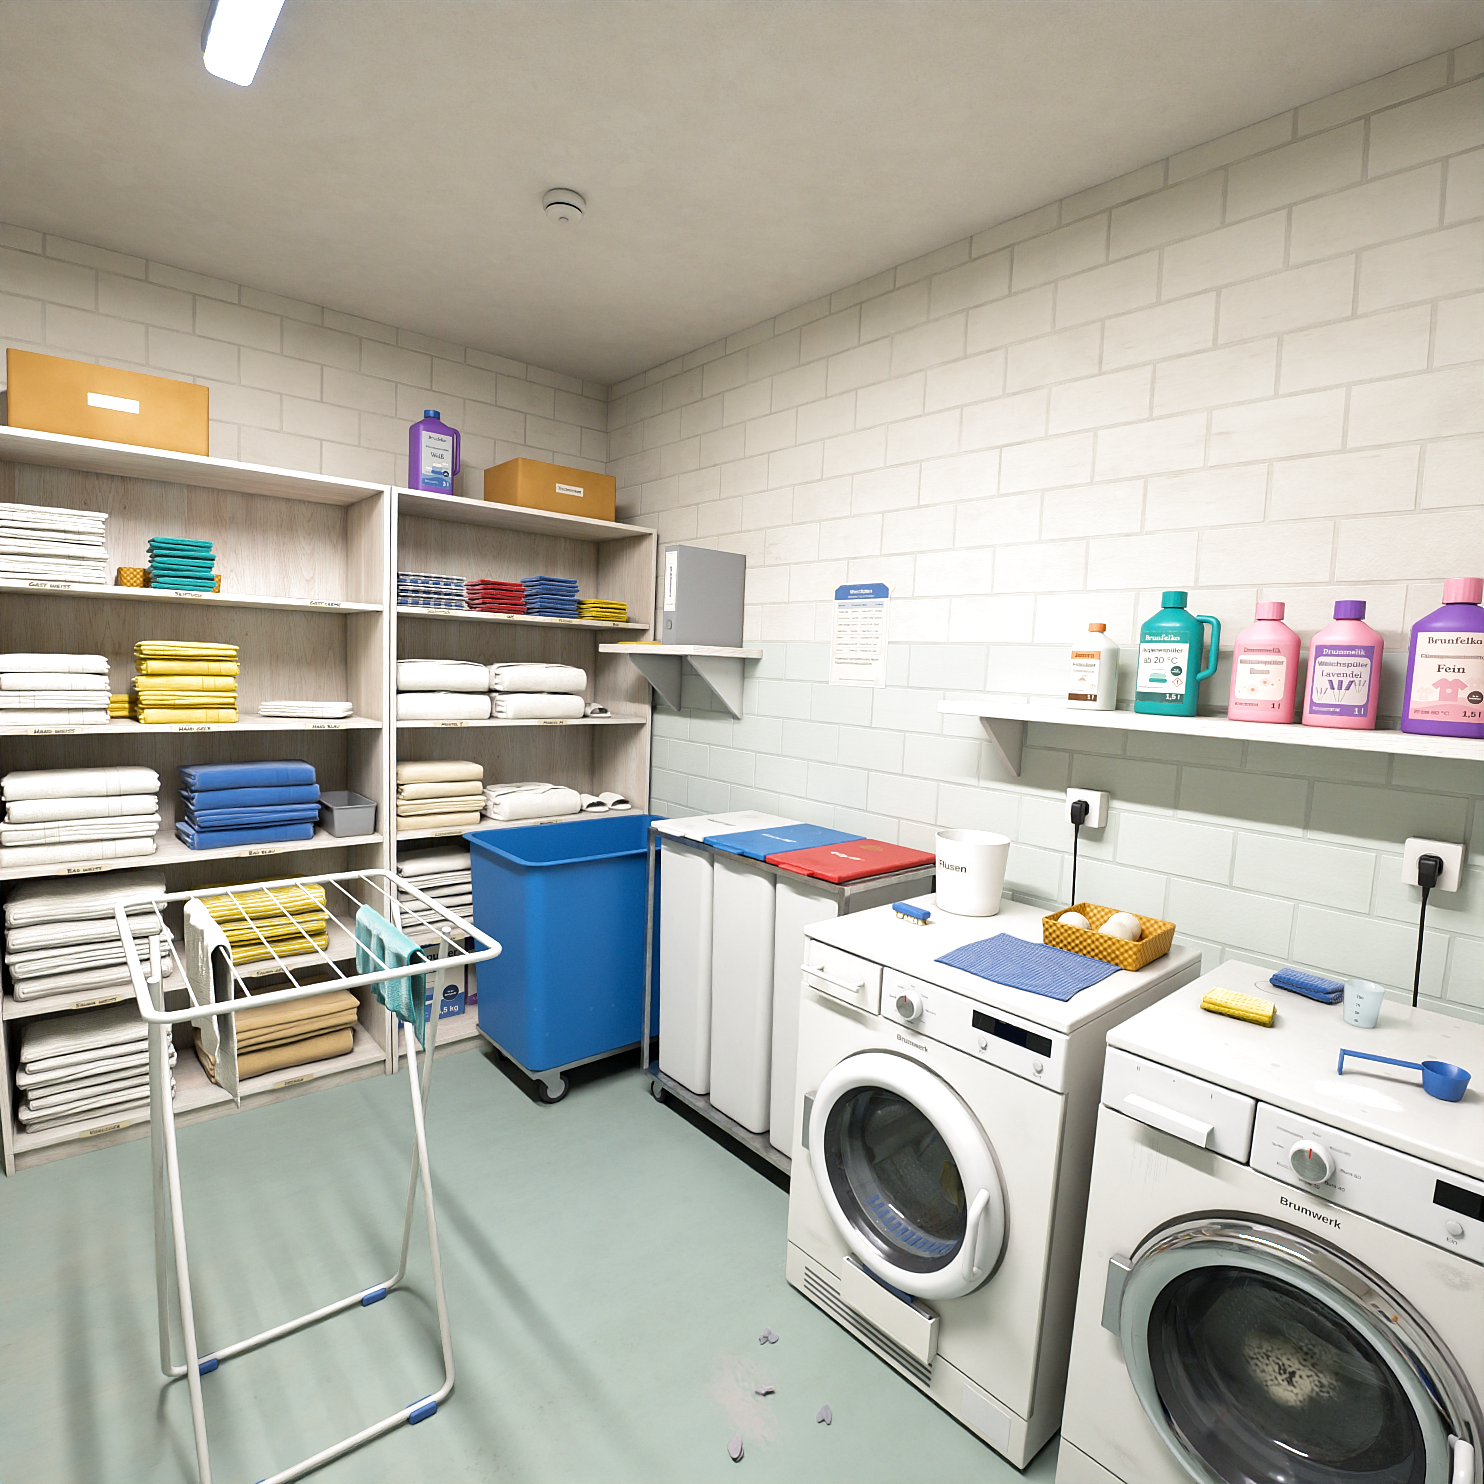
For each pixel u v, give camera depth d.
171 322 2.428
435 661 2.765
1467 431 1.372
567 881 2.438
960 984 1.451
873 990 1.601
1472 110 1.336
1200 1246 1.127
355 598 2.736
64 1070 2.127
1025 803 2.047
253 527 2.607
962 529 2.158
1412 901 1.457
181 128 1.744
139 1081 2.253
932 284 2.197
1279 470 1.596
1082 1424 1.314
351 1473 1.339
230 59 1.428
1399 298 1.434
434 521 2.985
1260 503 1.625
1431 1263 0.962
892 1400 1.540
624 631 3.309
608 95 1.621
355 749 2.789
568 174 1.904
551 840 2.924
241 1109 2.407
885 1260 1.550
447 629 3.059
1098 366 1.865
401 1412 1.435
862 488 2.410
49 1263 1.754
